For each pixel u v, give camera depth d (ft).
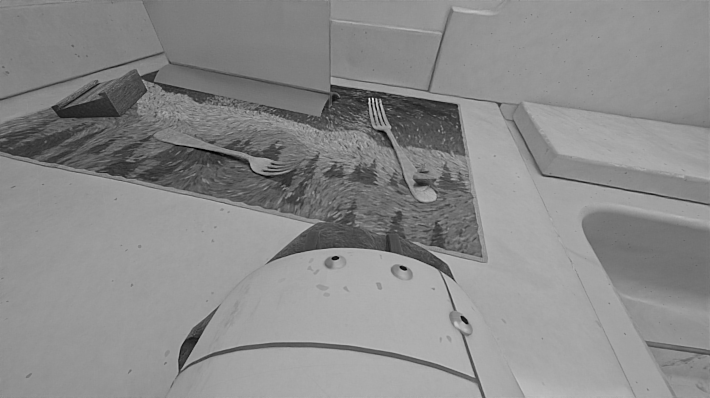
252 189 0.763
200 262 0.576
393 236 0.302
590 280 0.693
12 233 0.600
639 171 0.943
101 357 0.432
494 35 1.219
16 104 1.054
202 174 0.798
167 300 0.509
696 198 0.962
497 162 0.971
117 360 0.430
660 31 1.080
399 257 0.205
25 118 0.972
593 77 1.241
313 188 0.784
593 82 1.254
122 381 0.410
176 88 1.277
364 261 0.189
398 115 1.217
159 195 0.723
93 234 0.612
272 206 0.716
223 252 0.599
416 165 0.911
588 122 1.213
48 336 0.450
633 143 1.078
